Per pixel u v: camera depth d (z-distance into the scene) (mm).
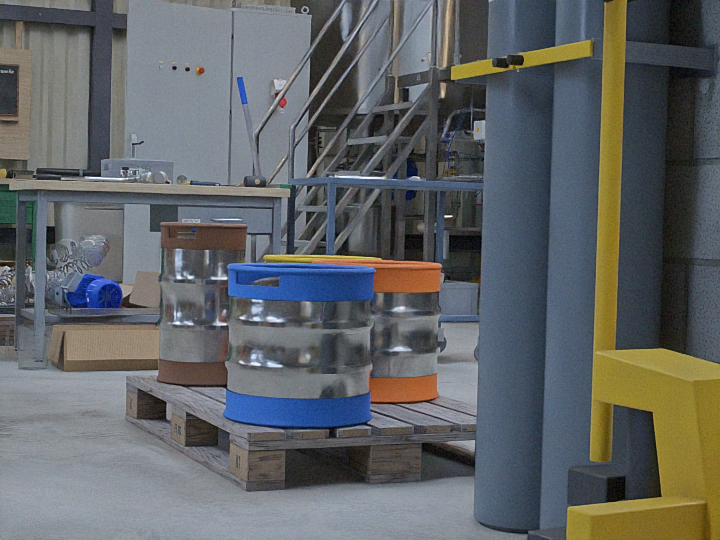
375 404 3860
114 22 11155
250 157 9503
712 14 2683
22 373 5558
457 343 7469
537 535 1946
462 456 3768
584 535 1746
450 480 3514
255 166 6781
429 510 3143
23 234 6431
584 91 2650
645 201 2651
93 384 5269
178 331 4152
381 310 3859
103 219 10441
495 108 2941
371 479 3433
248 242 9526
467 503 3232
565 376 2687
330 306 3388
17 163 11041
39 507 3058
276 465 3326
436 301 3990
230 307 3496
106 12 11121
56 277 7372
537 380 2906
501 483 2935
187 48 9191
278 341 3378
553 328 2718
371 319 3503
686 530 1819
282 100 9469
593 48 2559
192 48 9215
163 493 3252
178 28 9141
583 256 2657
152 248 9099
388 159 9326
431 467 3692
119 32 11329
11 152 10866
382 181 6173
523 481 2916
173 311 4165
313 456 3778
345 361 3420
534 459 2913
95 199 6065
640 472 1999
